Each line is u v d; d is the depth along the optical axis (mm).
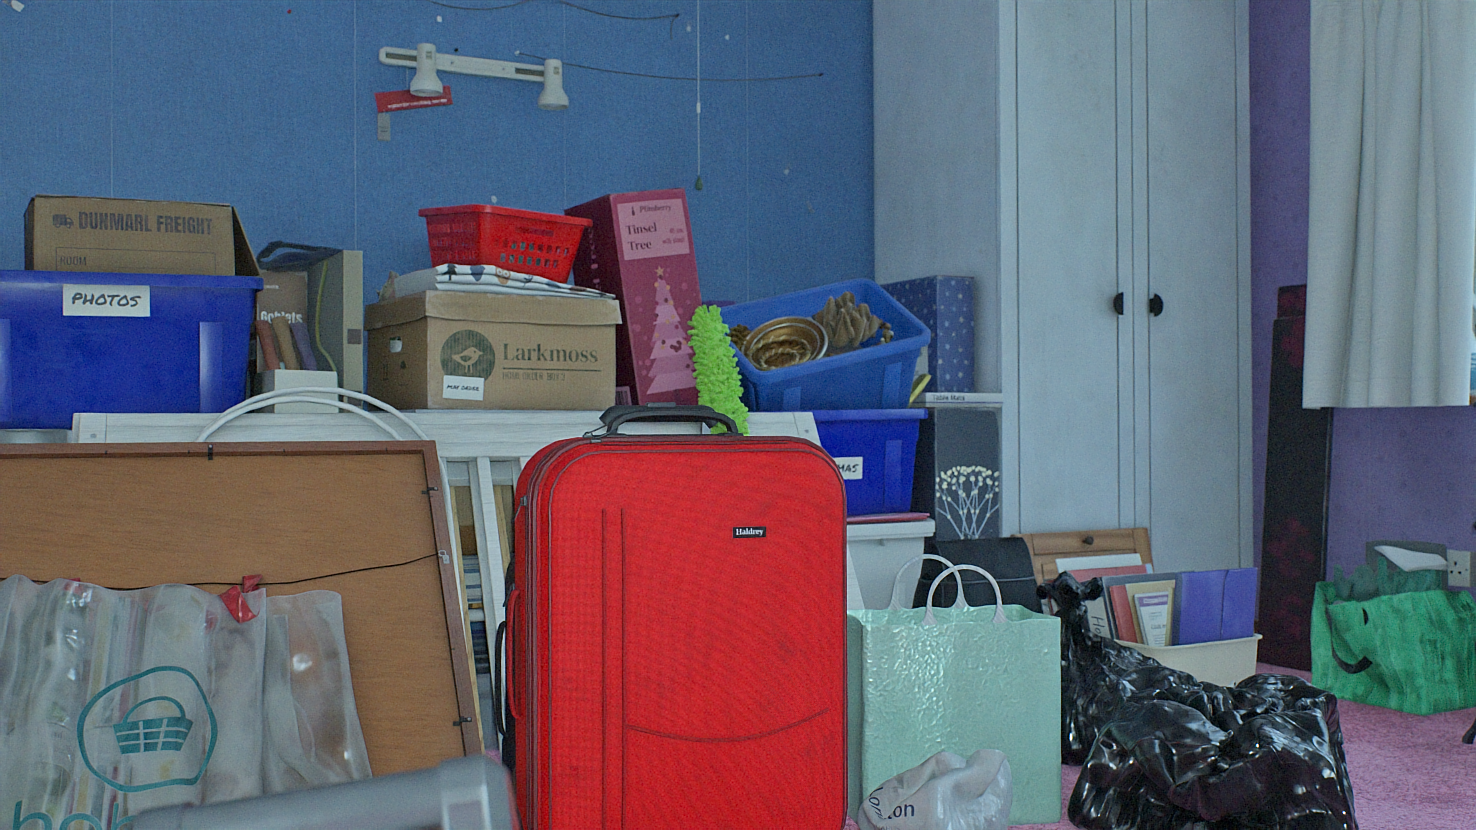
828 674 1927
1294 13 3964
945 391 3588
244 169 3260
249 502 2444
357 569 2398
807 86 3982
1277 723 2207
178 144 3193
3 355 2628
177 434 2544
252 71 3271
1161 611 3065
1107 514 3727
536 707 1853
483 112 3533
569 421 2804
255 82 3274
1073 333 3678
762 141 3911
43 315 2656
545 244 3095
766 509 1893
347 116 3373
